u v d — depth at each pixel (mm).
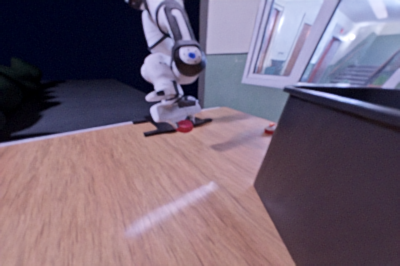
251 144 703
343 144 167
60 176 466
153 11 439
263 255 292
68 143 649
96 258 277
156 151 617
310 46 1097
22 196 395
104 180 458
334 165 180
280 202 303
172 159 571
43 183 438
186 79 487
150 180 465
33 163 519
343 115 165
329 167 187
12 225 326
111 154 586
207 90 2234
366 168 146
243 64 1584
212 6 1582
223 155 609
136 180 463
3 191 407
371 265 148
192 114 561
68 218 345
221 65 1823
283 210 294
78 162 533
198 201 401
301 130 230
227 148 661
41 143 641
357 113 139
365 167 147
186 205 388
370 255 148
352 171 160
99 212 361
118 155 581
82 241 302
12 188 417
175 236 318
